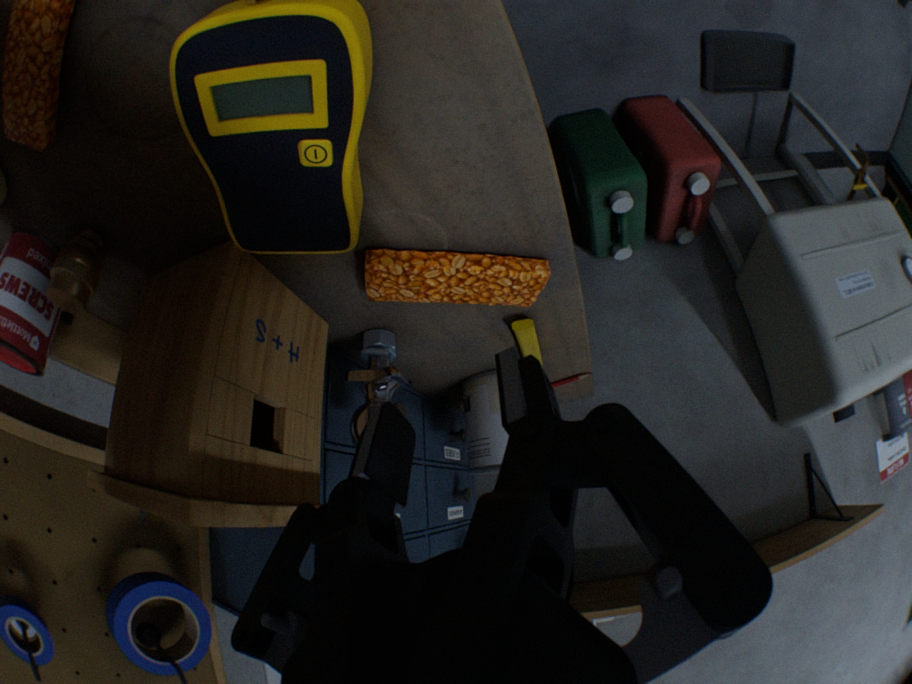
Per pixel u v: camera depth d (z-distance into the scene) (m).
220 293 0.174
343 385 0.338
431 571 0.067
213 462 0.149
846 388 0.379
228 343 0.177
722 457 0.731
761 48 0.511
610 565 0.752
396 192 0.174
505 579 0.052
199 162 0.134
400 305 0.278
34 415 0.161
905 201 0.581
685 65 0.693
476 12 0.091
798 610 0.413
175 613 0.217
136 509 0.233
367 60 0.092
